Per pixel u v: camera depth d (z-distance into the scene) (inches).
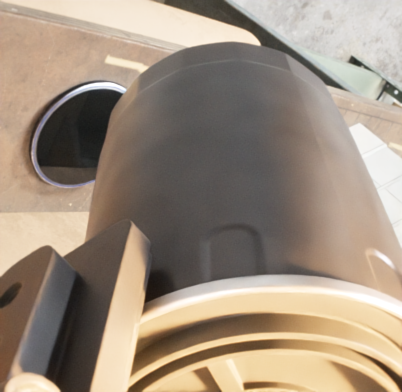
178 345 4.40
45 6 25.92
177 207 5.22
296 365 4.72
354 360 4.49
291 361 4.69
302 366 4.73
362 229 5.18
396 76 94.11
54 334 3.82
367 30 84.36
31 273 4.18
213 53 7.66
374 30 85.16
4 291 4.26
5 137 20.87
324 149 6.11
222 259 4.60
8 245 21.23
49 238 22.51
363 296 4.28
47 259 4.17
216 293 4.22
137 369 4.46
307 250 4.64
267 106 6.48
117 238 4.48
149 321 4.39
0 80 19.54
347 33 82.51
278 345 4.41
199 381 4.76
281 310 4.45
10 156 21.42
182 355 4.38
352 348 4.41
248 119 6.20
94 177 23.66
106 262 4.32
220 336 4.33
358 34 83.82
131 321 3.95
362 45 85.60
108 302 3.90
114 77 21.96
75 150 22.43
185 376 4.73
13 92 20.06
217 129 6.07
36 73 20.14
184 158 5.79
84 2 27.33
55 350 3.76
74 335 3.87
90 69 21.22
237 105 6.44
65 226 23.50
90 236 6.10
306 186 5.37
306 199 5.20
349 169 6.08
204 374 4.73
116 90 21.92
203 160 5.68
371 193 6.08
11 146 21.21
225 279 4.30
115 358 3.64
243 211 4.99
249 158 5.62
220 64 7.30
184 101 6.71
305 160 5.74
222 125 6.13
